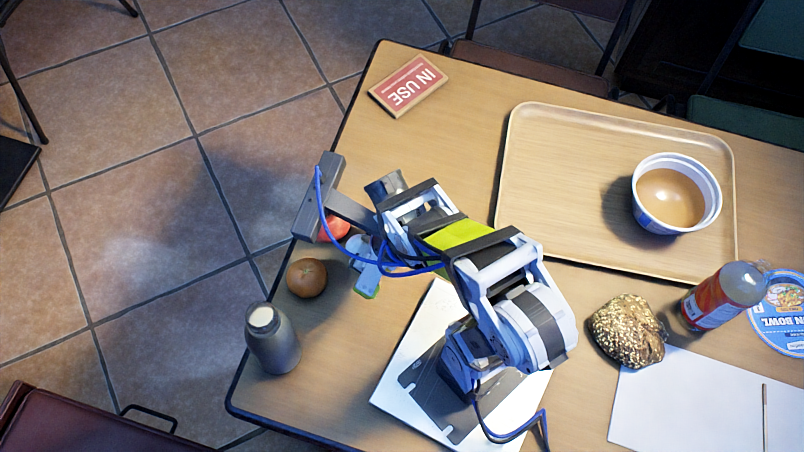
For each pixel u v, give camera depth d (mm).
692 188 1083
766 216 1106
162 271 1788
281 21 2194
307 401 947
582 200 1104
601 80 1545
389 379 953
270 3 2228
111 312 1733
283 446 1599
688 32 1805
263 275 1793
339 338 990
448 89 1202
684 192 1098
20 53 2101
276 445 1599
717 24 1752
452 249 657
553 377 974
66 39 2132
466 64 1229
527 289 649
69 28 2152
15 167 1888
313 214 838
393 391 946
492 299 696
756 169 1147
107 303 1744
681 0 1720
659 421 947
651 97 2099
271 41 2155
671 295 1038
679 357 990
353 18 2210
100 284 1766
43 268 1781
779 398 967
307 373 965
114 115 2008
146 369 1670
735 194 1123
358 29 2190
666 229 1029
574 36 2206
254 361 970
